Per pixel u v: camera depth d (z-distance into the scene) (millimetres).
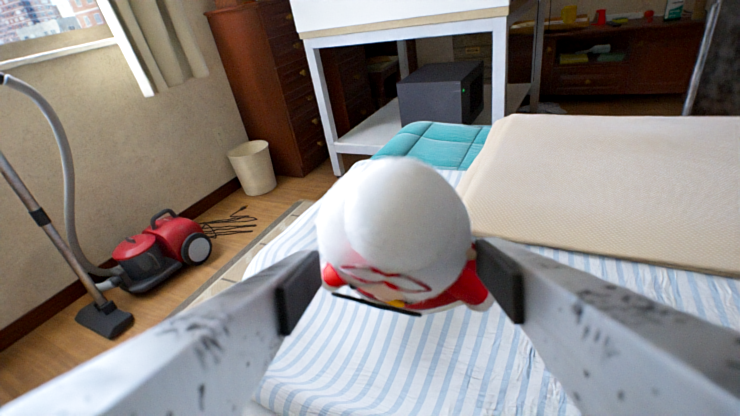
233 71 2193
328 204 95
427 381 479
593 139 870
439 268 87
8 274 1465
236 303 56
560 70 2617
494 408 437
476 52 2812
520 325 70
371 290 97
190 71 1875
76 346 1429
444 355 500
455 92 1836
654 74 2382
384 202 67
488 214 685
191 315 52
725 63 1317
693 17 2210
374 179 70
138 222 1894
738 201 614
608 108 2557
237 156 2323
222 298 60
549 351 56
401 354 509
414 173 70
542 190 732
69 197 1446
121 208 1813
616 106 2564
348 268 84
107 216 1761
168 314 1493
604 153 822
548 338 56
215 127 2221
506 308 72
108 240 1779
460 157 985
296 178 2413
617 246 579
